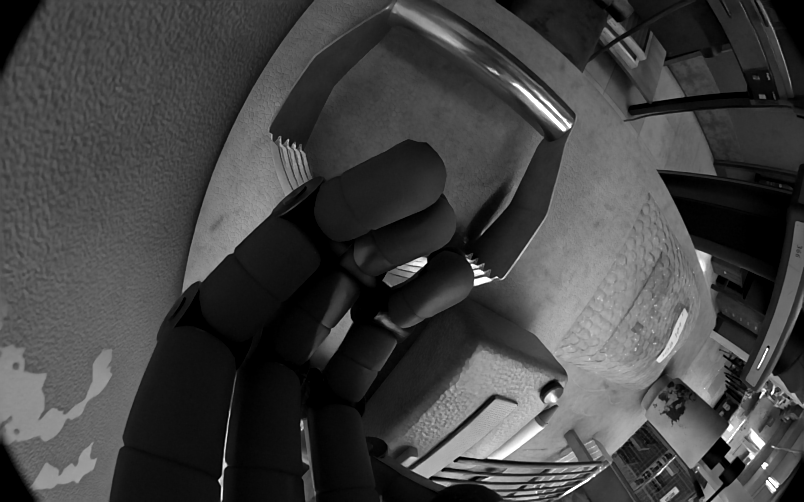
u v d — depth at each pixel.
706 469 0.591
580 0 0.272
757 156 0.555
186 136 0.090
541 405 0.118
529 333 0.151
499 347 0.105
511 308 0.165
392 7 0.081
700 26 0.255
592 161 0.139
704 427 0.123
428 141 0.131
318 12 0.102
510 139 0.133
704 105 0.464
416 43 0.113
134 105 0.050
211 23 0.058
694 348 0.231
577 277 0.163
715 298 1.437
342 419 0.054
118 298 0.080
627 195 0.147
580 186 0.143
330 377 0.060
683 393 0.179
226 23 0.066
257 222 0.136
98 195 0.051
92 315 0.061
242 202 0.131
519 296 0.163
